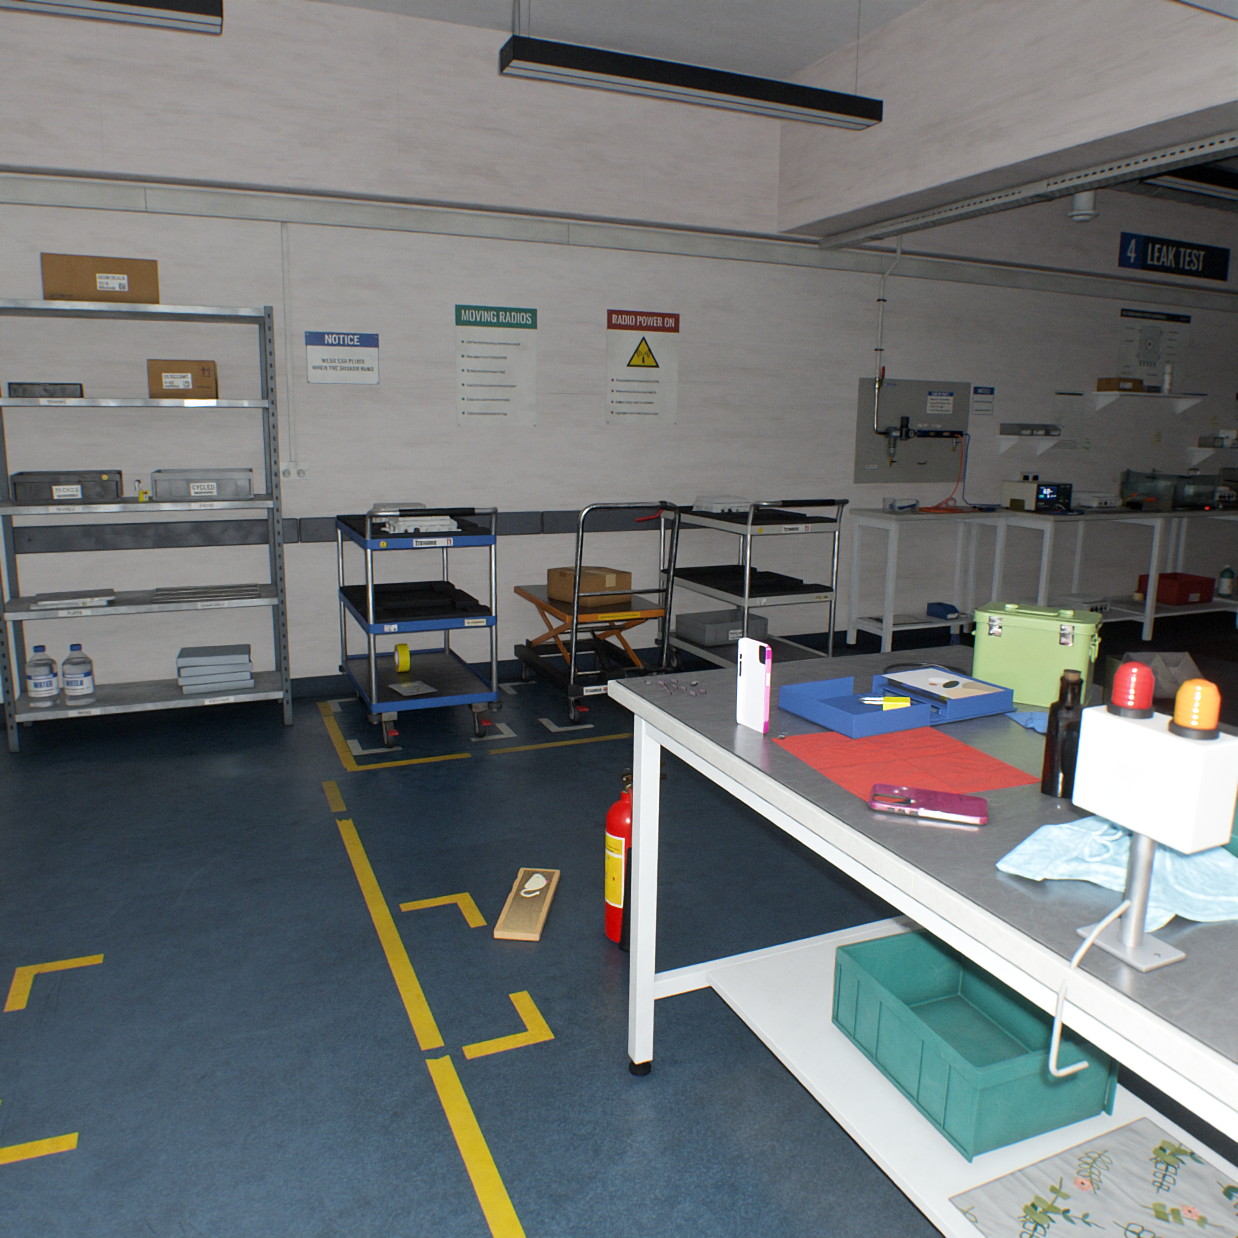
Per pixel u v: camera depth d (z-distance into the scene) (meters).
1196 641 6.257
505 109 4.477
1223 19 2.841
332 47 4.139
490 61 4.410
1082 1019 0.946
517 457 4.961
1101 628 6.630
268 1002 2.253
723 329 5.290
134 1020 2.167
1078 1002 0.894
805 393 5.568
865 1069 1.725
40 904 2.675
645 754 1.885
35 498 3.793
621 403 5.128
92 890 2.766
